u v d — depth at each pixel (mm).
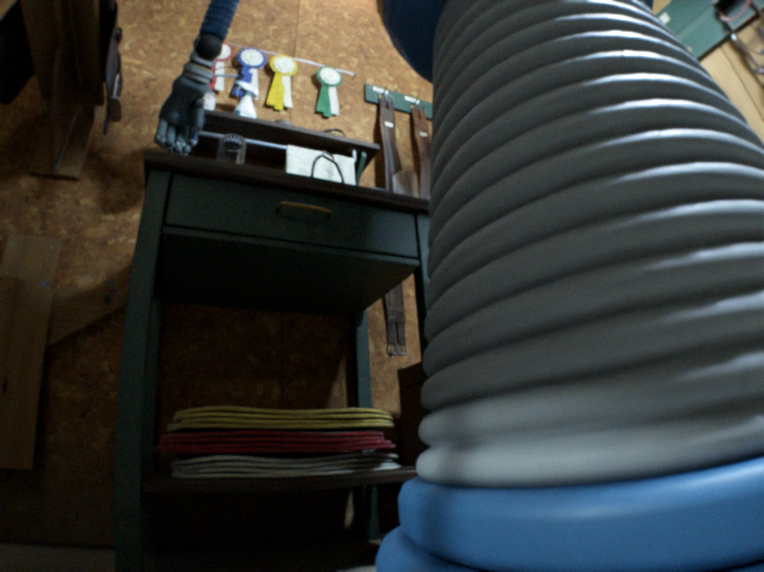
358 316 1394
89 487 950
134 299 734
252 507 1116
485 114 379
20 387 865
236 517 1088
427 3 536
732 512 156
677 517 168
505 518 226
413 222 1072
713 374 197
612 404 220
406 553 309
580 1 364
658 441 199
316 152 1392
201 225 838
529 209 304
